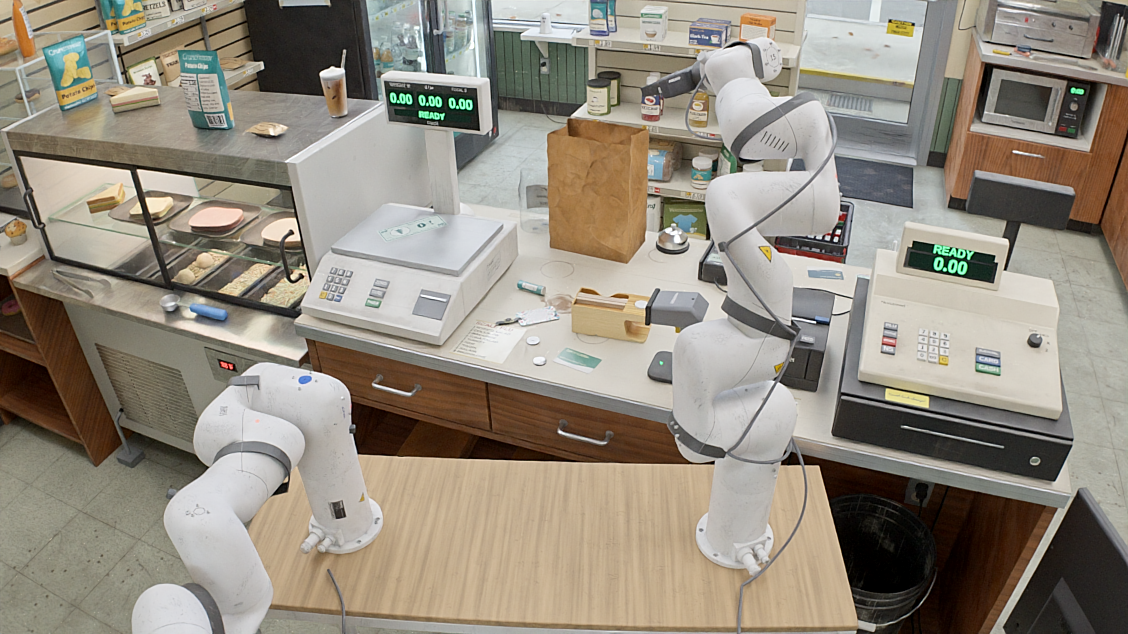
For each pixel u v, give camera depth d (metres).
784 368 1.035
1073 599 1.652
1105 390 2.870
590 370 1.572
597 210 1.871
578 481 1.377
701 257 1.838
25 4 2.547
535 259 1.940
